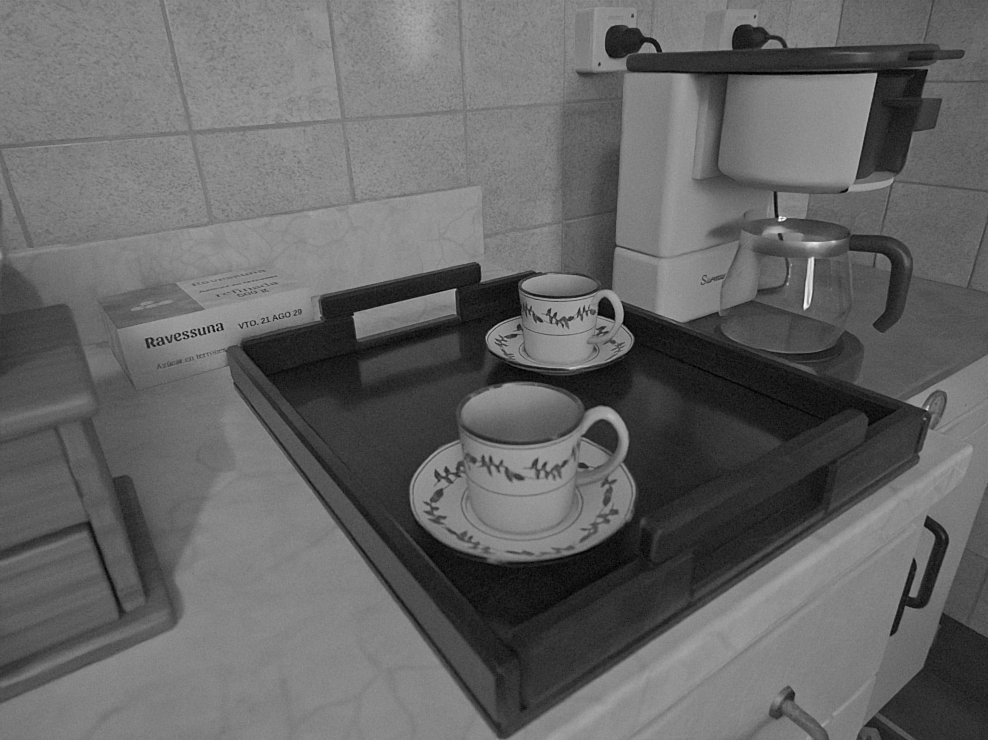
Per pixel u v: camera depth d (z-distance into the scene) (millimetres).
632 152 692
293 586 311
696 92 636
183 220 631
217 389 506
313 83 656
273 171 663
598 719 249
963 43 963
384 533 289
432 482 348
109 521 264
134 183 598
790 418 423
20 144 545
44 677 262
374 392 475
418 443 409
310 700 255
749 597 296
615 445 400
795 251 621
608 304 555
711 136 655
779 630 350
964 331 816
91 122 565
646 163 681
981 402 867
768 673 359
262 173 658
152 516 363
